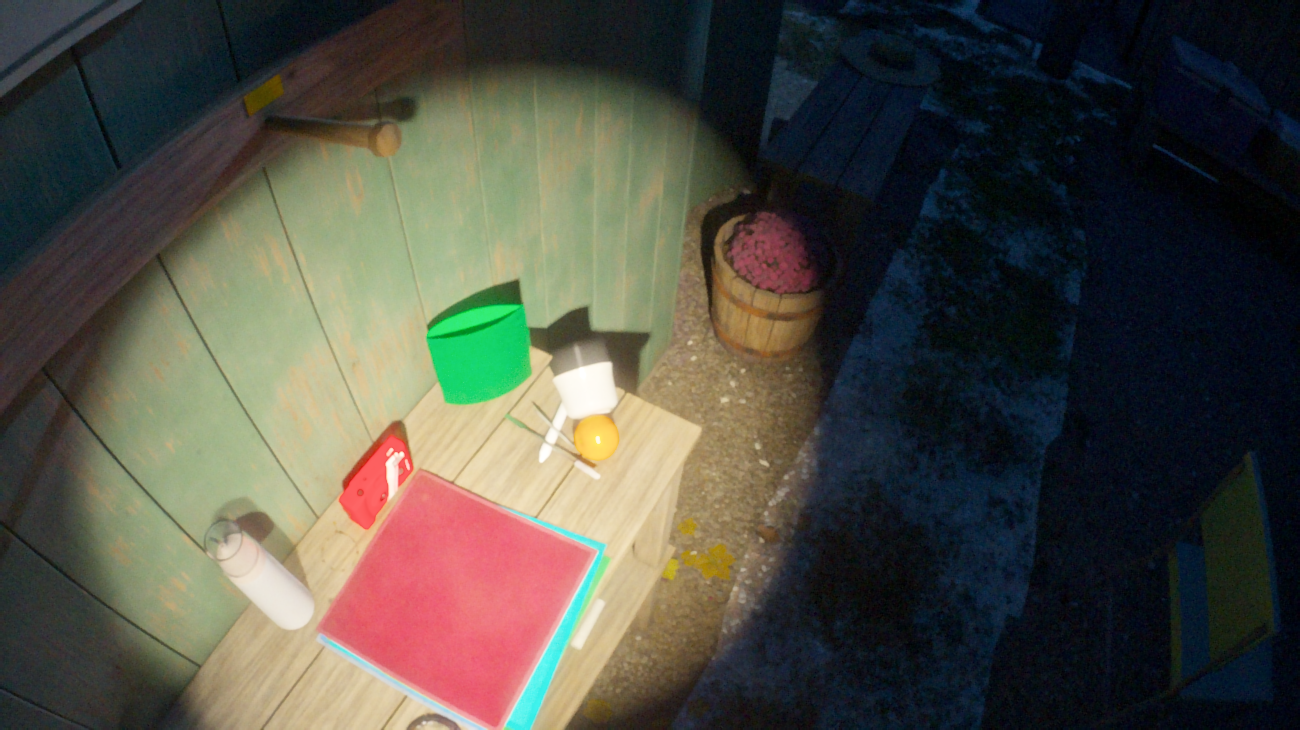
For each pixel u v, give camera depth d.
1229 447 2.056
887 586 1.732
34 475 0.433
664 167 1.514
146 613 0.609
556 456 0.967
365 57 0.606
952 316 2.345
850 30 3.823
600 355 1.652
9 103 0.312
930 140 3.114
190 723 0.665
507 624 0.802
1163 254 2.758
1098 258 2.675
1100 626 1.643
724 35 2.093
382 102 0.688
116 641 0.569
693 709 1.520
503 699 0.741
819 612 1.690
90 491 0.501
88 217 0.402
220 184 0.516
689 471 1.943
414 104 0.736
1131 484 1.953
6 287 0.349
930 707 1.518
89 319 0.454
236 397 0.674
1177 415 2.145
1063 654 1.597
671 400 2.091
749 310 1.987
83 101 0.373
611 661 1.593
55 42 0.317
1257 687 1.069
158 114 0.445
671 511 1.153
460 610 0.808
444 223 0.893
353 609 0.793
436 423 0.987
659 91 1.317
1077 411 2.137
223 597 0.735
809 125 2.255
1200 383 2.253
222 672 0.719
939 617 1.674
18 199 0.351
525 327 0.965
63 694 0.495
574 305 1.393
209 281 0.572
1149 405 2.169
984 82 3.584
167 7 0.404
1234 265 2.790
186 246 0.530
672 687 1.558
